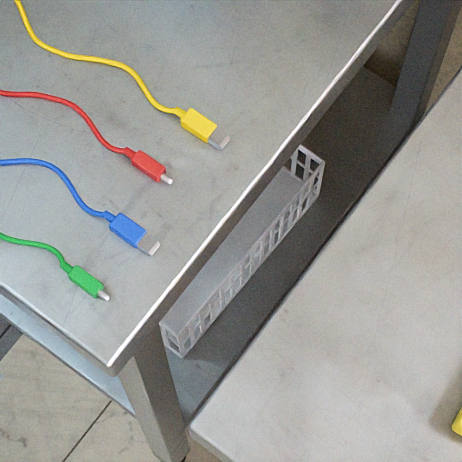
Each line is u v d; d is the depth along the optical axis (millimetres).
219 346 1509
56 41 906
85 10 916
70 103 883
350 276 838
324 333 824
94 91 891
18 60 901
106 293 827
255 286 1537
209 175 866
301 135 898
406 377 812
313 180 1484
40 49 904
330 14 913
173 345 1506
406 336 822
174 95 889
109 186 864
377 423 801
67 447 1694
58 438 1698
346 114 1623
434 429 799
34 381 1728
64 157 872
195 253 845
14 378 1730
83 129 880
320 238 1559
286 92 890
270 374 814
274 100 887
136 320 828
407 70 1493
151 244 838
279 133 878
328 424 801
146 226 853
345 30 908
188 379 1494
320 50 902
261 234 1435
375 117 1621
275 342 822
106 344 822
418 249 845
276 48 903
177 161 870
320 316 828
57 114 885
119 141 876
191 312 1521
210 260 1546
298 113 883
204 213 856
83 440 1697
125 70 897
